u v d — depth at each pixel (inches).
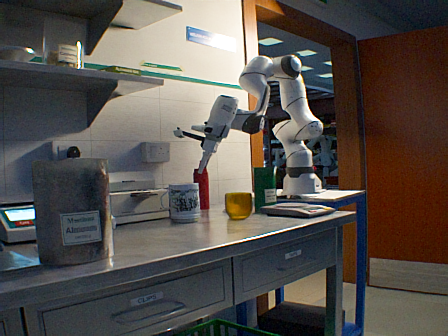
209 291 32.70
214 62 72.55
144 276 26.74
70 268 25.16
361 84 109.39
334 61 115.29
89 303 25.00
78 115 53.43
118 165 57.83
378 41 105.44
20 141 47.65
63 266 25.66
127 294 27.13
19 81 44.61
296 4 92.80
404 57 101.30
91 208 27.25
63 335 23.49
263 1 82.82
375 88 106.93
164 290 29.43
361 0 120.14
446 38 94.03
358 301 71.93
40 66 40.45
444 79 95.23
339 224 45.74
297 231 39.64
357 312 72.02
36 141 49.16
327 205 60.72
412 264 101.72
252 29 79.82
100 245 27.54
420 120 99.75
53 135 50.83
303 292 108.59
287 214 47.28
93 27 53.73
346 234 114.95
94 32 53.53
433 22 149.78
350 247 114.14
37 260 27.24
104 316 25.70
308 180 69.27
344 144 114.61
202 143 56.78
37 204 25.57
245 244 34.12
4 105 46.19
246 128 58.50
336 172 144.46
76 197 26.52
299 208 47.54
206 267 32.55
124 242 34.03
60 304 23.54
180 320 30.38
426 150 99.13
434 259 98.13
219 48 73.56
